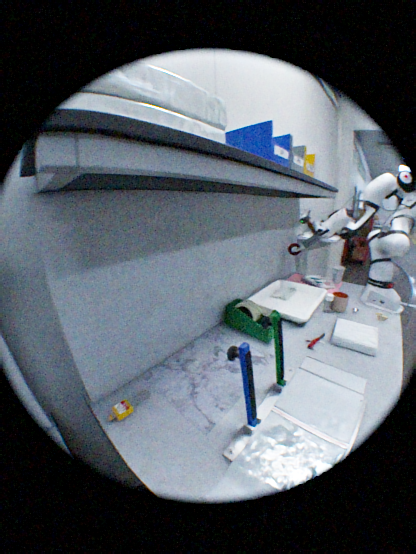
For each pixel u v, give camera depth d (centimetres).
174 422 46.1
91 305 45.8
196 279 71.5
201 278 73.5
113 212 45.3
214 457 38.0
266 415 45.9
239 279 94.0
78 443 58.0
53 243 37.3
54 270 38.4
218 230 75.2
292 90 120.9
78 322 44.1
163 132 25.1
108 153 21.8
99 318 47.9
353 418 41.8
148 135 23.7
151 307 59.2
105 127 19.7
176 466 36.1
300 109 135.0
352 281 326.8
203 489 31.5
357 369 58.3
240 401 51.5
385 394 47.2
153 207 53.0
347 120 223.7
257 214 94.3
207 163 33.7
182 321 70.5
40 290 45.1
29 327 44.3
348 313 91.3
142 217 51.2
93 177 41.2
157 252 56.9
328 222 101.6
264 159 45.0
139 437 42.1
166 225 57.3
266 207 99.6
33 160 25.1
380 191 89.9
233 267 88.1
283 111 115.9
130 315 54.4
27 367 44.6
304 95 137.6
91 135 19.8
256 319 78.9
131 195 47.7
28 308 43.6
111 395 53.3
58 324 49.7
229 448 38.8
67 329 42.4
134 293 54.0
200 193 64.5
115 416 47.1
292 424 43.0
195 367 64.0
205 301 78.0
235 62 75.9
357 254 420.9
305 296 110.2
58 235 37.7
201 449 39.8
